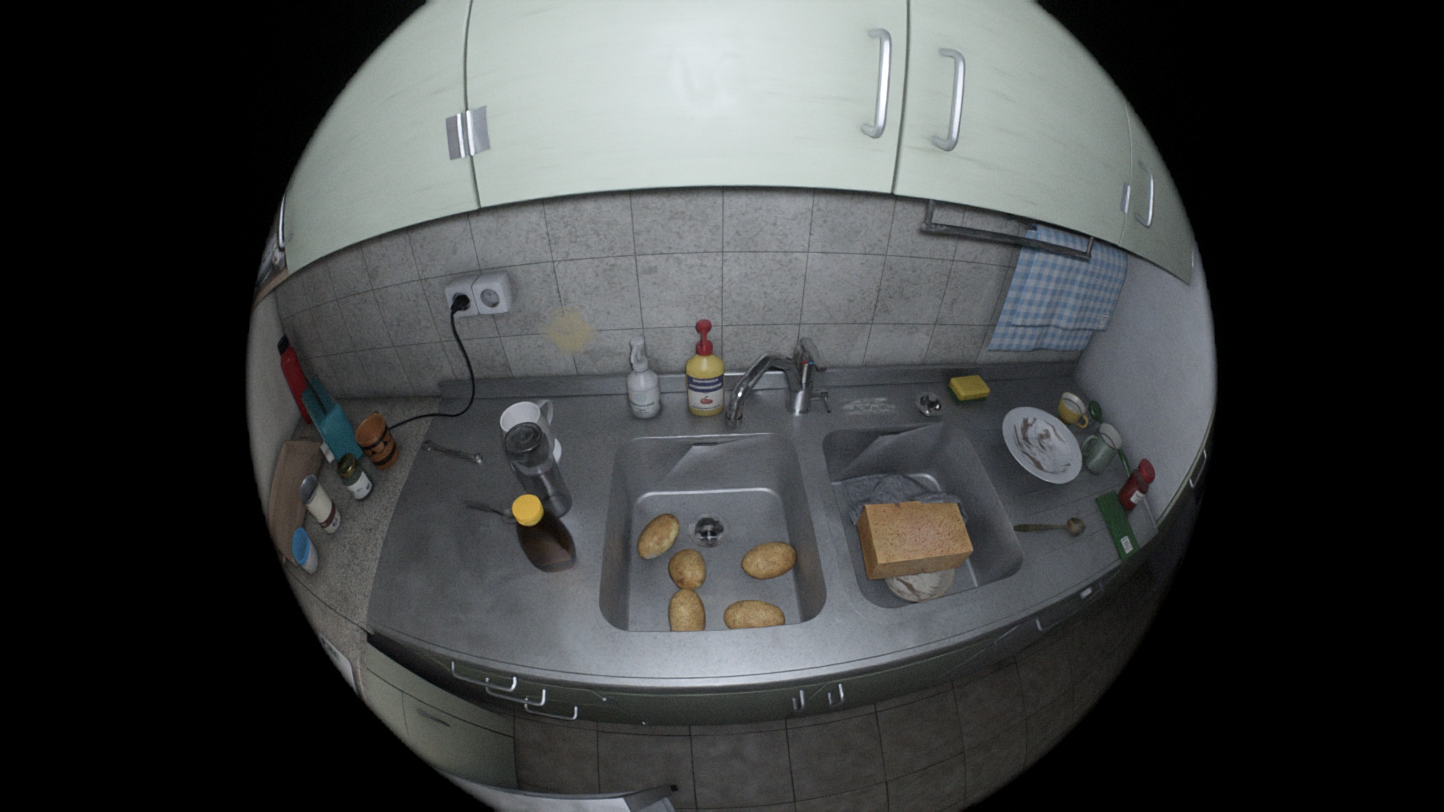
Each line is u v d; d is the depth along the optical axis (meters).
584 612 0.550
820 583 0.616
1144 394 0.695
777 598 0.735
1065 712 0.812
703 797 0.858
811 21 0.271
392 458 0.715
